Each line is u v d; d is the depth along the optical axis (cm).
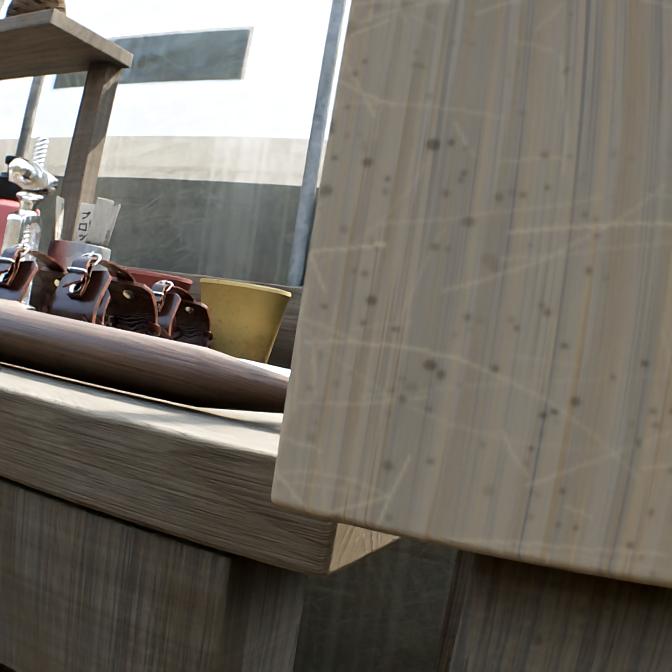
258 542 20.9
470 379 12.7
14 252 46.1
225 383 27.0
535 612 13.2
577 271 12.1
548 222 12.4
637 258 11.8
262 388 26.7
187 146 111.8
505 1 12.8
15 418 24.5
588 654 12.7
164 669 22.2
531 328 12.4
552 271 12.3
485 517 12.5
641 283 11.7
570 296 12.2
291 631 26.4
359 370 13.4
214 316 75.1
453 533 12.6
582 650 12.8
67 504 23.9
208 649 21.6
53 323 30.7
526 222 12.5
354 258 13.6
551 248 12.3
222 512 21.3
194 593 21.9
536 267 12.4
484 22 12.9
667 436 11.4
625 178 11.9
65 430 23.6
